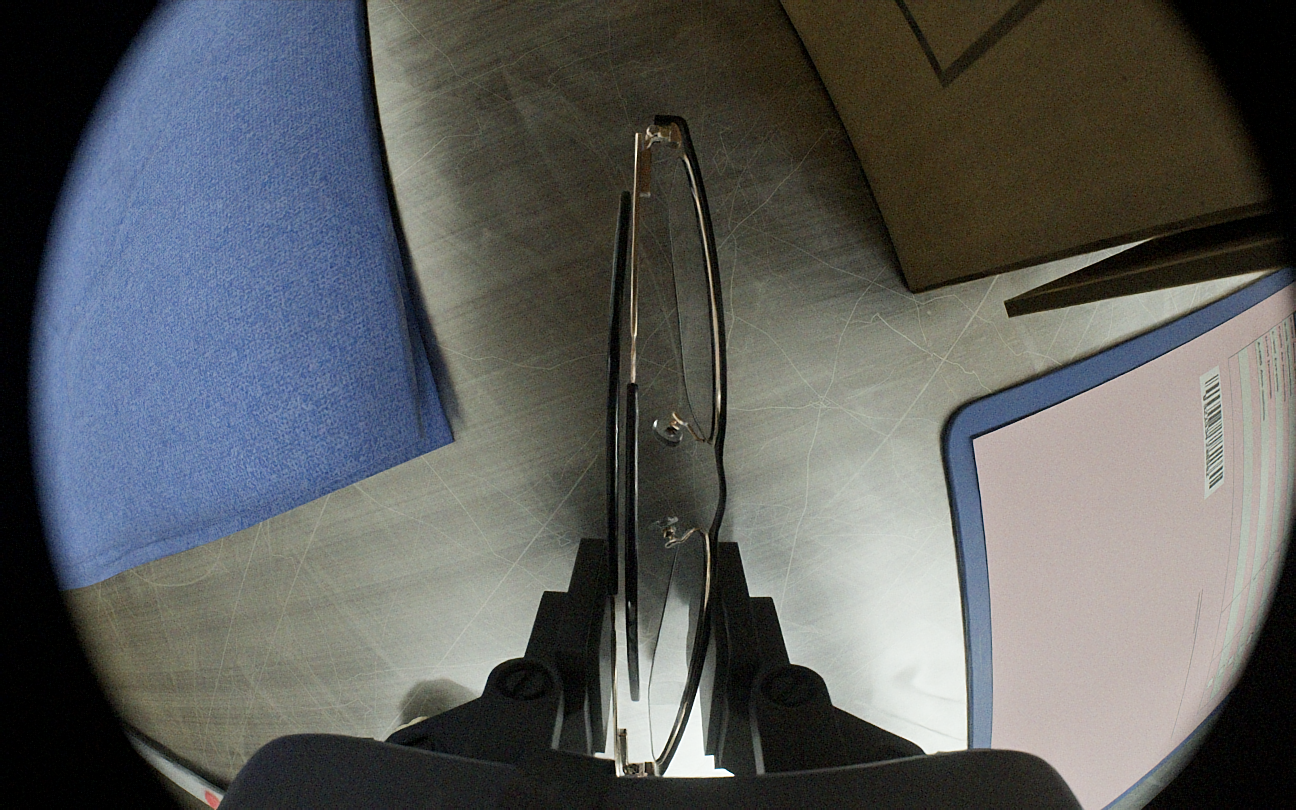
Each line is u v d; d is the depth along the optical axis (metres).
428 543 0.139
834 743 0.070
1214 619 0.147
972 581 0.141
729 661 0.088
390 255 0.130
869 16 0.097
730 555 0.118
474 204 0.136
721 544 0.122
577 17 0.134
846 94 0.125
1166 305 0.143
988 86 0.074
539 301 0.137
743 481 0.140
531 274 0.137
